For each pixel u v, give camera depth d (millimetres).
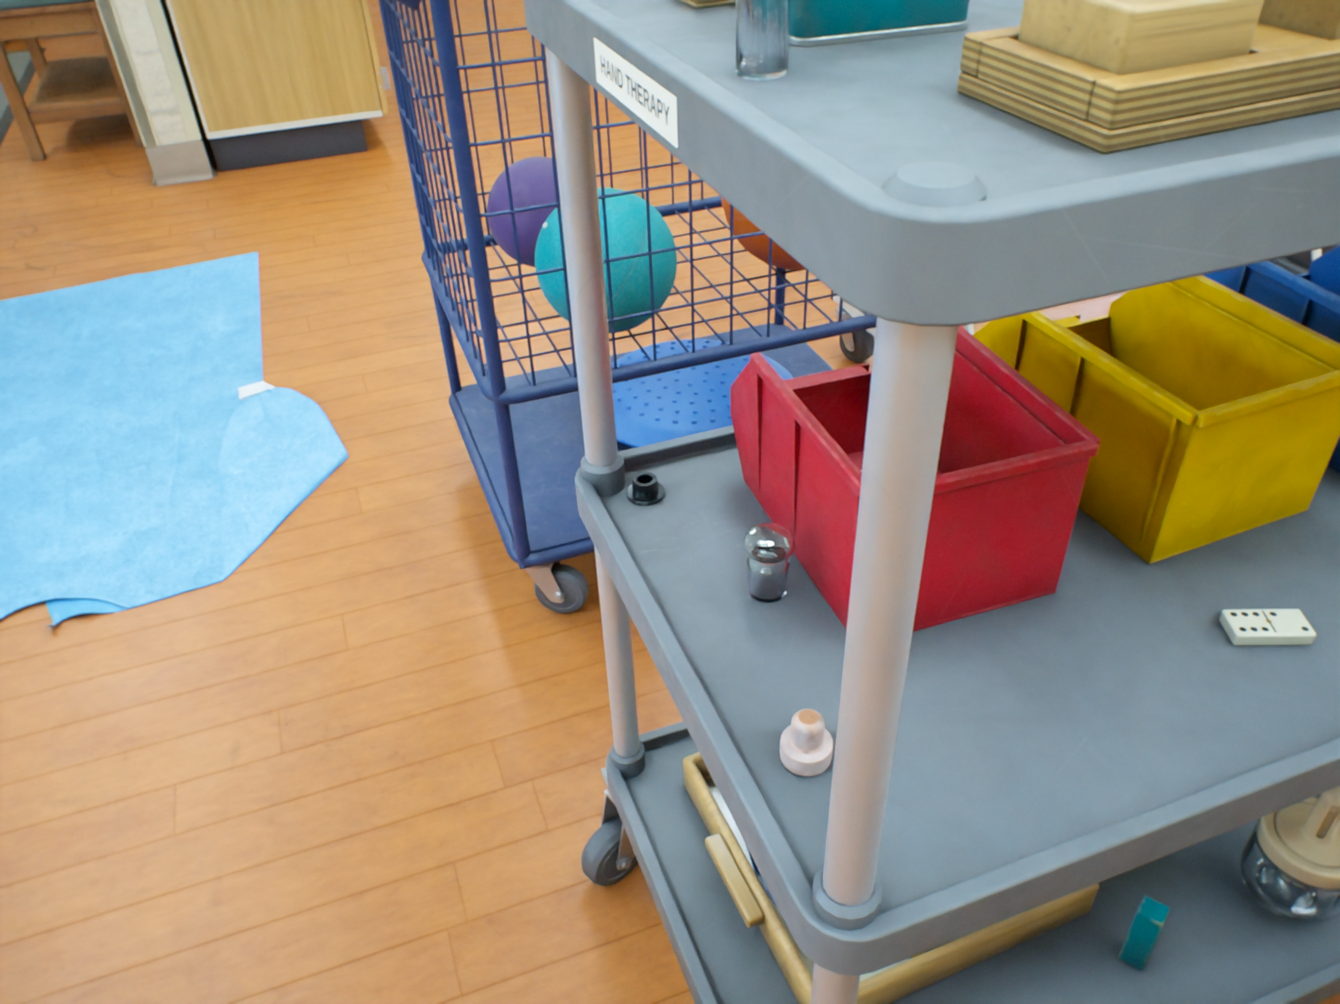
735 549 756
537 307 2205
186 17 2701
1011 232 287
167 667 1379
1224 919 883
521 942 1052
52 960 1051
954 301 296
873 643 393
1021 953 865
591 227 686
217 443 1810
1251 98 363
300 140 2982
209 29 2734
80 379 1989
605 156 2967
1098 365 717
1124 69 353
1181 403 663
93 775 1238
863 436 845
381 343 2096
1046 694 635
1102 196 292
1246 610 674
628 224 1220
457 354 2049
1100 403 732
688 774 981
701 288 1435
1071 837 554
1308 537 747
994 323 820
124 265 2448
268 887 1110
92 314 2236
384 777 1223
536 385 1212
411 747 1258
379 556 1552
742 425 797
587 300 716
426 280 2331
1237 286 855
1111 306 900
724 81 437
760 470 779
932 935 519
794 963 823
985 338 836
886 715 417
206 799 1205
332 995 1013
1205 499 710
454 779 1218
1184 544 731
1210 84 352
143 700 1333
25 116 3009
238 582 1514
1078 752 599
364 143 3049
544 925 1066
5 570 1548
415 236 2537
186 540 1592
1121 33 348
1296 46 374
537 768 1227
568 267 708
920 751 603
